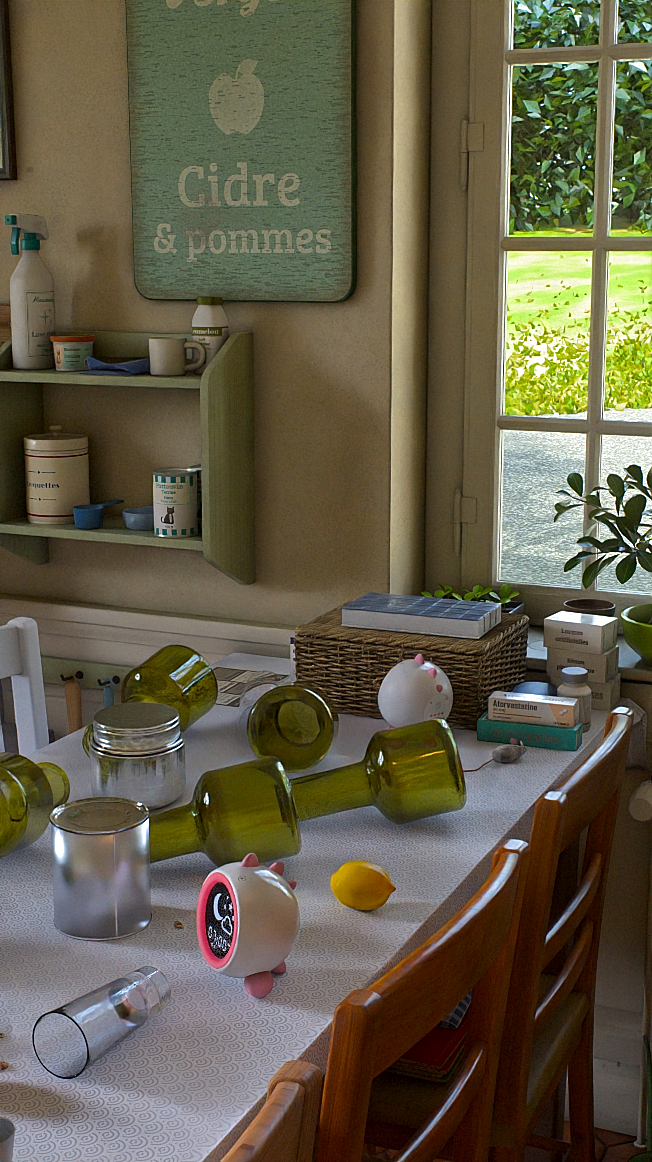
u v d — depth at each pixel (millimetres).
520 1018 1808
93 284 2773
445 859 1806
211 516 2577
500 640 2330
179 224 2658
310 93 2513
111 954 1561
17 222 2672
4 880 1744
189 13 2572
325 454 2648
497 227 2608
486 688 2293
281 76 2528
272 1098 1116
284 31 2510
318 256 2565
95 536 2678
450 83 2607
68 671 2906
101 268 2760
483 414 2677
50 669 2922
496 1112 1844
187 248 2661
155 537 2630
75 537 2695
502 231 2612
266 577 2739
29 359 2721
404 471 2668
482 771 2113
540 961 1805
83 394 2824
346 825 1914
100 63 2686
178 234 2662
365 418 2605
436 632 2337
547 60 2530
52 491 2739
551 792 1770
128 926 1600
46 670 2926
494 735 2235
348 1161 1287
